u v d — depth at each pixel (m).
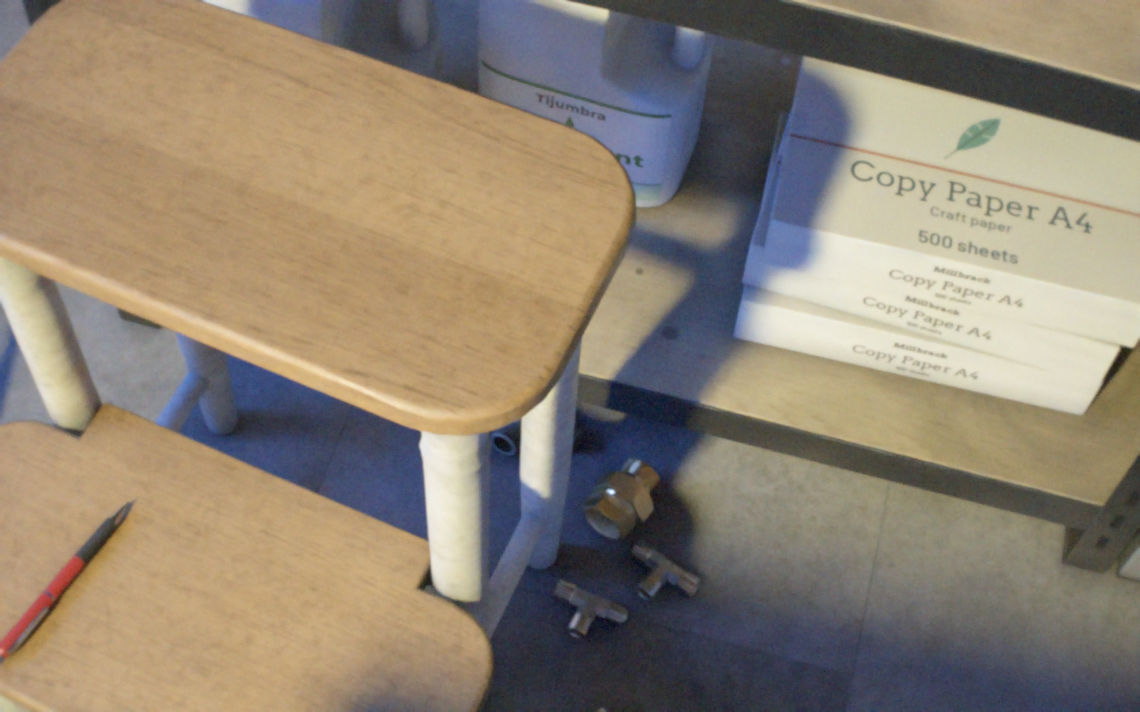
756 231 1.201
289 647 0.950
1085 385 1.213
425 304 0.807
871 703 1.205
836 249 1.150
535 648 1.217
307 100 0.883
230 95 0.882
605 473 1.274
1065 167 1.190
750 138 1.395
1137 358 1.283
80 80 0.884
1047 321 1.159
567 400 1.037
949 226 1.148
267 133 0.867
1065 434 1.236
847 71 1.233
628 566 1.261
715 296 1.294
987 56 0.864
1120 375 1.272
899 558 1.278
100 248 0.816
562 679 1.203
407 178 0.854
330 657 0.949
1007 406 1.249
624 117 1.247
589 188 0.857
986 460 1.219
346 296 0.807
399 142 0.868
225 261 0.816
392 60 1.235
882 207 1.155
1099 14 0.883
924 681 1.217
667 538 1.278
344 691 0.937
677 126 1.257
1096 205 1.170
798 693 1.207
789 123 1.244
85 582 0.965
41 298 0.918
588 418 1.338
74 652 0.938
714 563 1.267
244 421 1.317
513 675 1.203
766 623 1.239
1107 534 1.226
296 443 1.308
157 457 1.020
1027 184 1.177
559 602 1.240
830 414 1.235
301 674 0.941
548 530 1.191
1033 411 1.247
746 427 1.243
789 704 1.201
